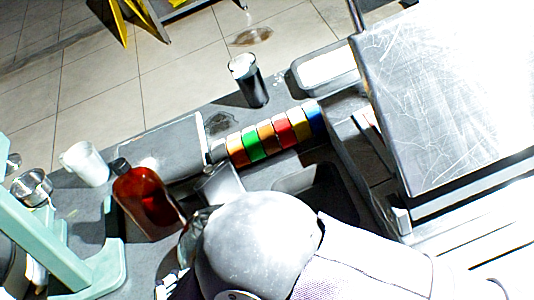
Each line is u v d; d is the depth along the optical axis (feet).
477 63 2.087
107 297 3.375
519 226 2.508
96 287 3.368
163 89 10.360
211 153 3.644
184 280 1.331
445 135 2.177
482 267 2.671
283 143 3.601
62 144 10.234
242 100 4.332
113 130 9.964
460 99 2.131
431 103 2.123
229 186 3.490
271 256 1.073
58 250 3.138
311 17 10.329
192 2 11.075
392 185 2.647
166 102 10.006
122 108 10.393
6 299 3.484
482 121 2.174
